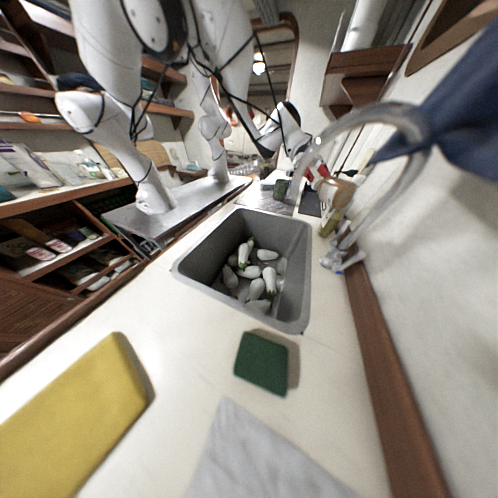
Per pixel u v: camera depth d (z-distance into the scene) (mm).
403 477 136
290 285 484
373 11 473
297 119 411
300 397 192
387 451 155
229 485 142
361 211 403
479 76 129
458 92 148
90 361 204
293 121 407
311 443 164
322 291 324
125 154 420
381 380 186
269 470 149
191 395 190
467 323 135
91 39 252
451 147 148
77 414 169
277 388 178
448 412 129
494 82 120
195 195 770
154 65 1085
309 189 865
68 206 929
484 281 133
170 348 230
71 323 250
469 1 312
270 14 860
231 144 3758
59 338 235
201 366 214
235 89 333
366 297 260
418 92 323
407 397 154
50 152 939
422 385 153
